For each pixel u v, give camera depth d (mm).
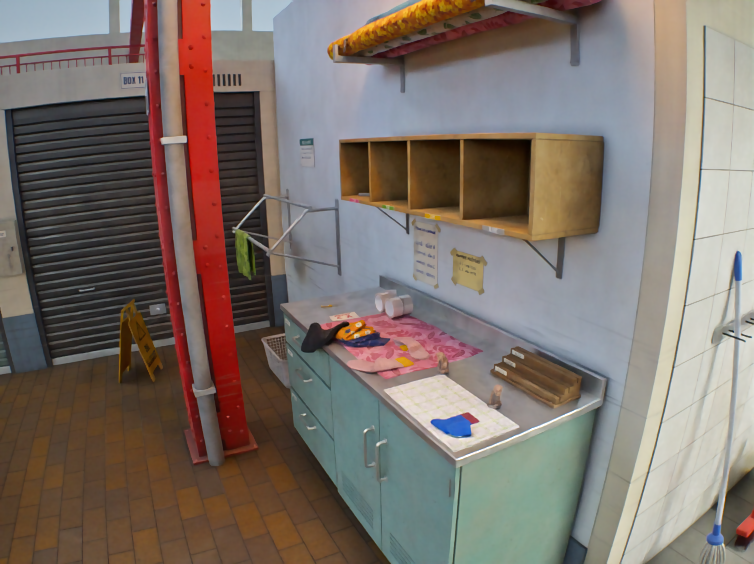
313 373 2241
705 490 1864
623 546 1577
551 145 1273
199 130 2207
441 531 1380
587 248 1501
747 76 1241
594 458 1578
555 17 1308
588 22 1321
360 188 2449
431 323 2209
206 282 2404
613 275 1425
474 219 1602
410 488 1524
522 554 1547
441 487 1345
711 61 1123
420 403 1521
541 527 1553
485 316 2029
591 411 1499
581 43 1364
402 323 2217
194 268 2281
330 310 2418
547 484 1491
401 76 2291
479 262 2009
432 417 1438
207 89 2174
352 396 1848
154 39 1998
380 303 2408
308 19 3216
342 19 2758
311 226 3742
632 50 1213
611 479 1514
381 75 2468
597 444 1560
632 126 1272
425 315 2313
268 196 3937
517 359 1687
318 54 3149
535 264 1724
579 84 1408
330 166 3243
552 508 1550
